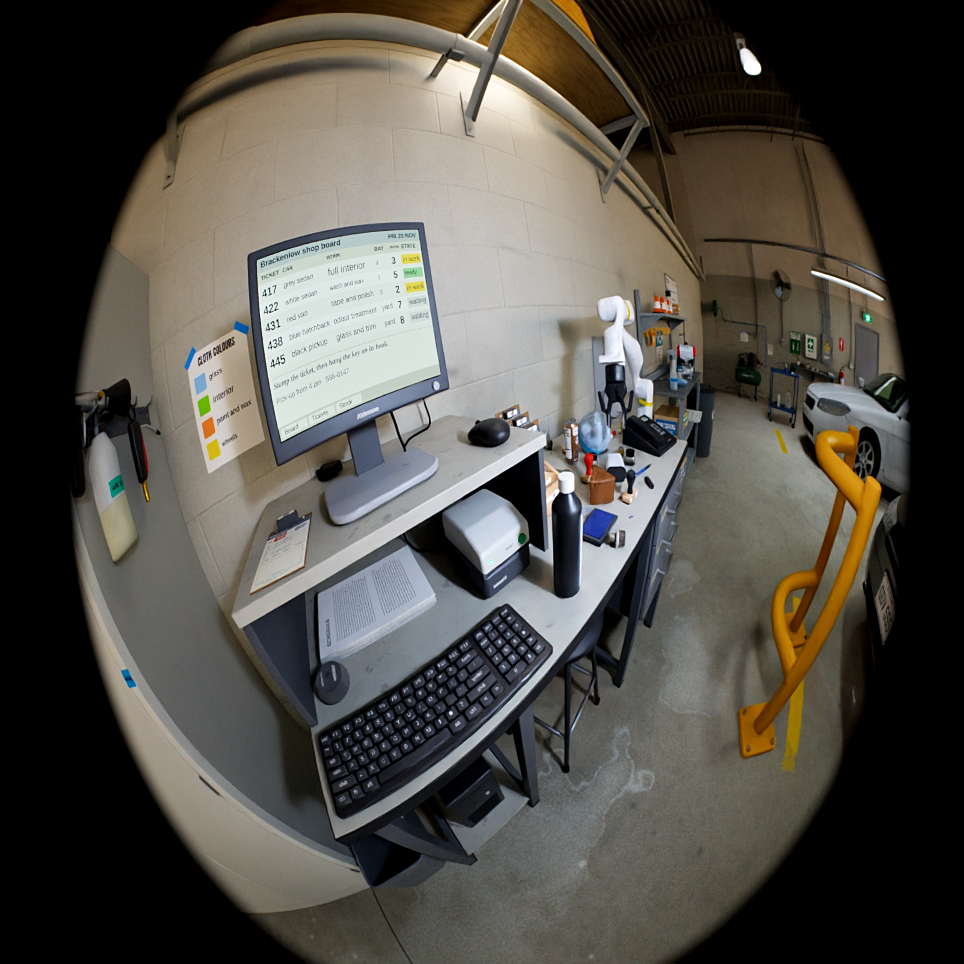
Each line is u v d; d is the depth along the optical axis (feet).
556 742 3.092
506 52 1.852
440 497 1.367
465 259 2.720
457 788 1.668
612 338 2.585
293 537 1.194
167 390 0.935
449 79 1.896
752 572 3.951
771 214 7.343
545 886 1.382
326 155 1.457
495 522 1.847
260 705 1.466
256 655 1.736
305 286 1.029
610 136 14.399
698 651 3.359
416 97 1.771
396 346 1.446
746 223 9.743
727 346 15.177
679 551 5.502
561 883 1.370
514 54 1.892
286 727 1.740
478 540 1.735
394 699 1.159
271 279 0.887
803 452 6.360
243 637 1.636
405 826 0.990
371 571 2.114
